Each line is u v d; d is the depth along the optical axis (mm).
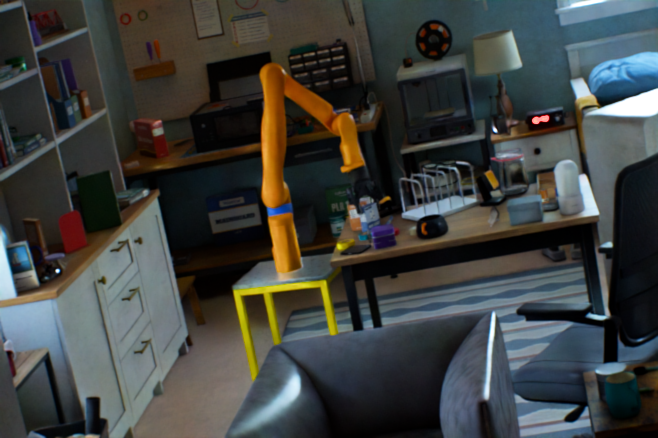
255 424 3508
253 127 7089
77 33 6190
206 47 7654
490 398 3307
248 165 7811
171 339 6390
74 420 5062
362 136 7033
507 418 3608
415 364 3853
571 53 7386
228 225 7723
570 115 7230
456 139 7141
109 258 5655
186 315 7336
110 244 5698
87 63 6387
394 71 7591
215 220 7722
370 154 7042
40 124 5646
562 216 4660
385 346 3903
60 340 4995
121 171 6503
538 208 4648
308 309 6944
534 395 4108
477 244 4701
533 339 5805
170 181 7885
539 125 7028
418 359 3858
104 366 5399
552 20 7430
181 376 6342
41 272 5289
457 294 6658
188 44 7661
